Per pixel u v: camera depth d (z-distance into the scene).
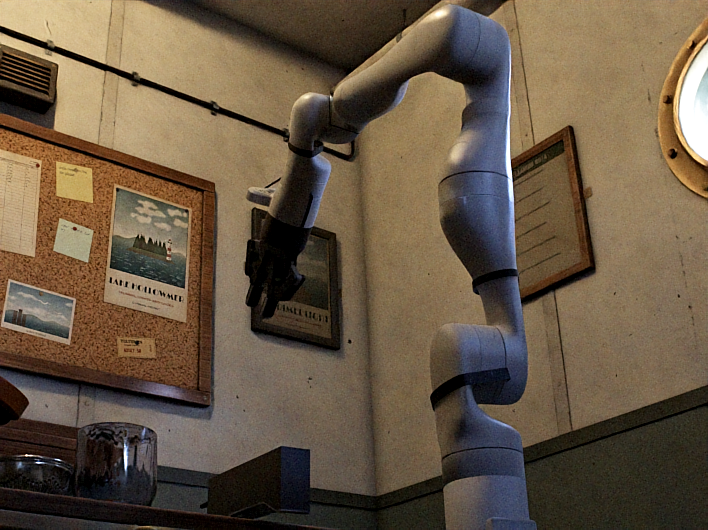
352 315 2.602
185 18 2.604
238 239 2.454
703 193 1.875
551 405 2.067
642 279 1.956
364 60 2.897
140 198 2.298
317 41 2.810
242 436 2.259
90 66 2.356
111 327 2.134
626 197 2.036
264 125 2.629
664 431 1.834
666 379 1.858
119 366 2.113
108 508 1.291
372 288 2.647
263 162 2.597
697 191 1.887
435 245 2.483
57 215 2.146
